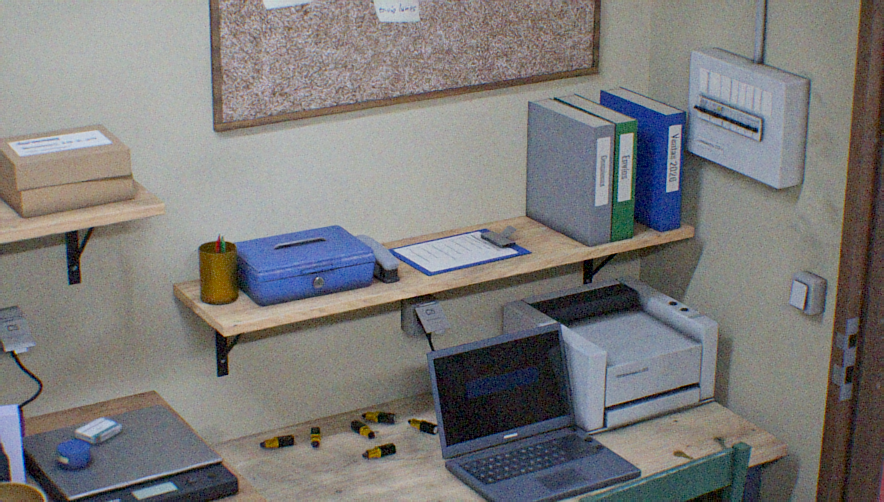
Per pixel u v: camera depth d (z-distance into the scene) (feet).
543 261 11.824
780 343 12.068
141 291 11.286
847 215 11.253
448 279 11.473
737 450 11.367
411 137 11.981
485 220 12.510
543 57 12.276
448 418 11.573
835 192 11.316
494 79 12.123
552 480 11.296
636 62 12.771
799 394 11.979
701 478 11.271
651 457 11.736
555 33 12.266
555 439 11.849
